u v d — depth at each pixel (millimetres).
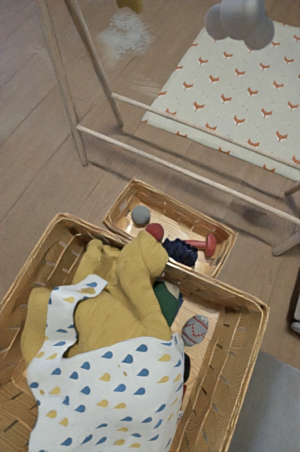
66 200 676
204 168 694
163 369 345
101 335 355
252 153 702
